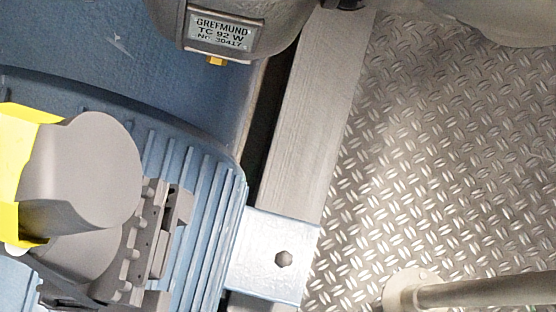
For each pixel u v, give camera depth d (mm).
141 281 464
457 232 1508
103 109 916
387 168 1525
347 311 1520
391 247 1518
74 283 497
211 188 999
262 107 1516
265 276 1273
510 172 1505
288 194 1390
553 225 1494
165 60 958
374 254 1520
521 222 1499
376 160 1527
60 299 530
